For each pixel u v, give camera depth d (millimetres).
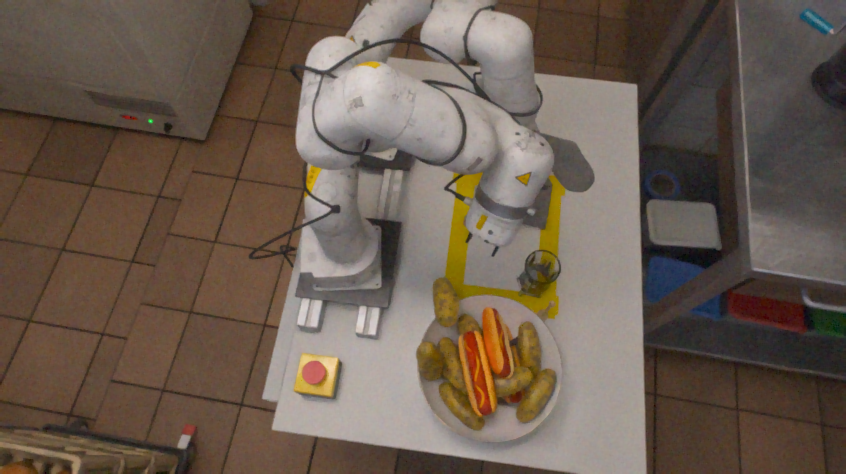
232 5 2049
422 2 910
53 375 1725
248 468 1622
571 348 1036
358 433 975
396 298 1072
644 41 1856
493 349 909
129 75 1696
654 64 1630
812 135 1028
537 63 2213
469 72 1286
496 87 803
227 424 1670
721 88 1267
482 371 903
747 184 987
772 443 1658
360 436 973
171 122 1925
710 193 1774
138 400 1696
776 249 938
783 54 1102
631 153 1203
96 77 1739
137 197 1968
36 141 2056
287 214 1945
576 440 972
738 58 1101
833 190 982
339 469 1623
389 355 1029
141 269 1862
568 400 999
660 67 1570
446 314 922
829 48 1109
